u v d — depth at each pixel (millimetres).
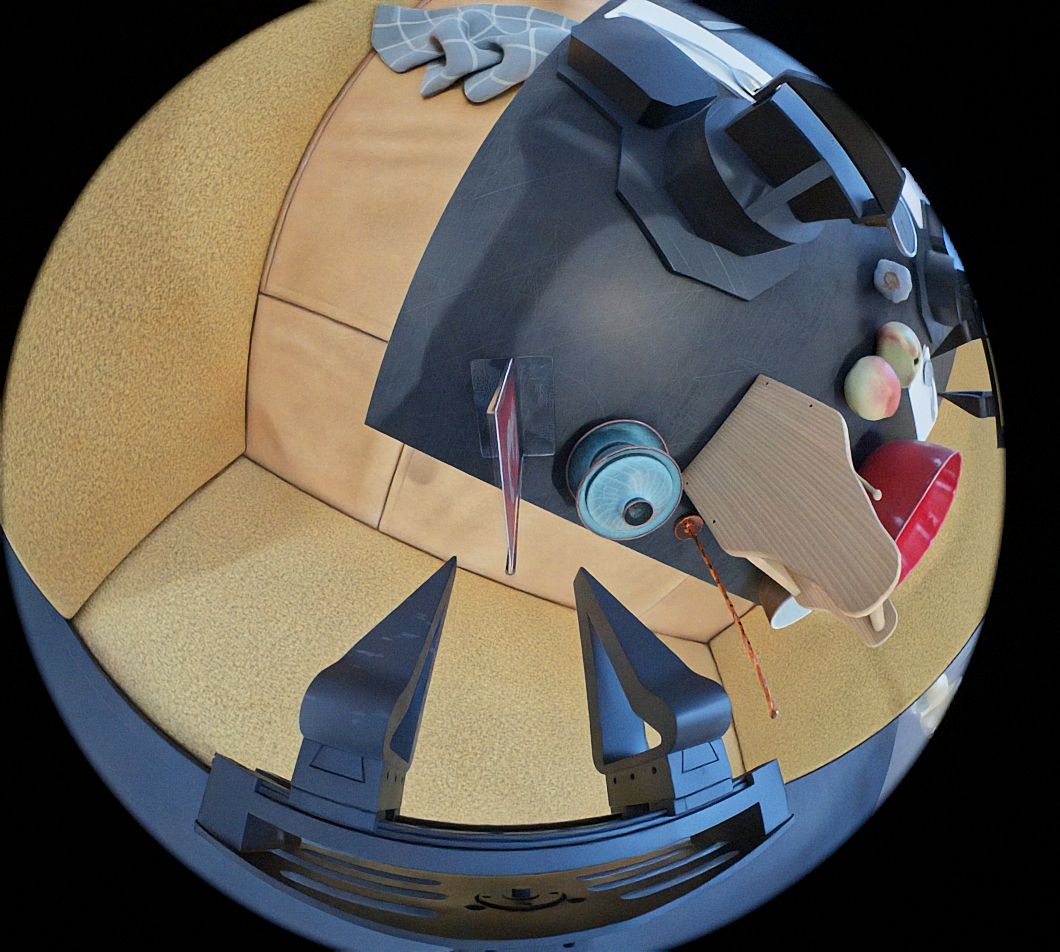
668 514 256
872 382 157
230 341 464
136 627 238
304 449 695
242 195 262
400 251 454
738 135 72
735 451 236
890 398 145
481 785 375
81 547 164
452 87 260
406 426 304
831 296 168
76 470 151
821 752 285
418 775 353
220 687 291
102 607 194
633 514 240
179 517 452
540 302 233
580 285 222
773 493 179
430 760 386
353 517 792
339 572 621
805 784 443
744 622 873
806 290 176
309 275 473
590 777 442
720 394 252
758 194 98
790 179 66
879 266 108
